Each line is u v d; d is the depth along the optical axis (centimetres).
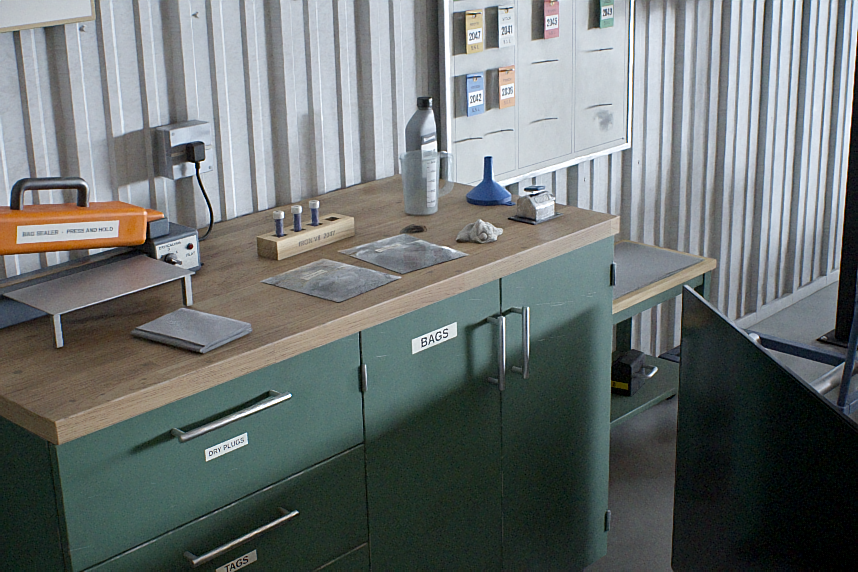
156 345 213.0
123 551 201.5
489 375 258.7
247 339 214.6
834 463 223.9
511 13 330.9
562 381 277.5
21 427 193.2
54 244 223.9
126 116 260.9
